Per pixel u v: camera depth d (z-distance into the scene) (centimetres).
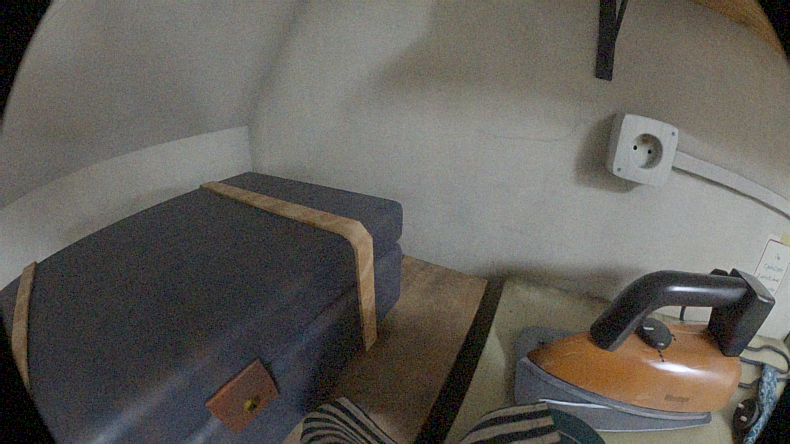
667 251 24.9
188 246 17.8
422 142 37.0
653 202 24.4
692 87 17.0
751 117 12.9
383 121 38.6
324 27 36.5
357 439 12.9
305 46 39.7
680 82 17.7
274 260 17.2
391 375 24.5
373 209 25.9
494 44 27.2
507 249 36.9
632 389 14.9
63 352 5.8
